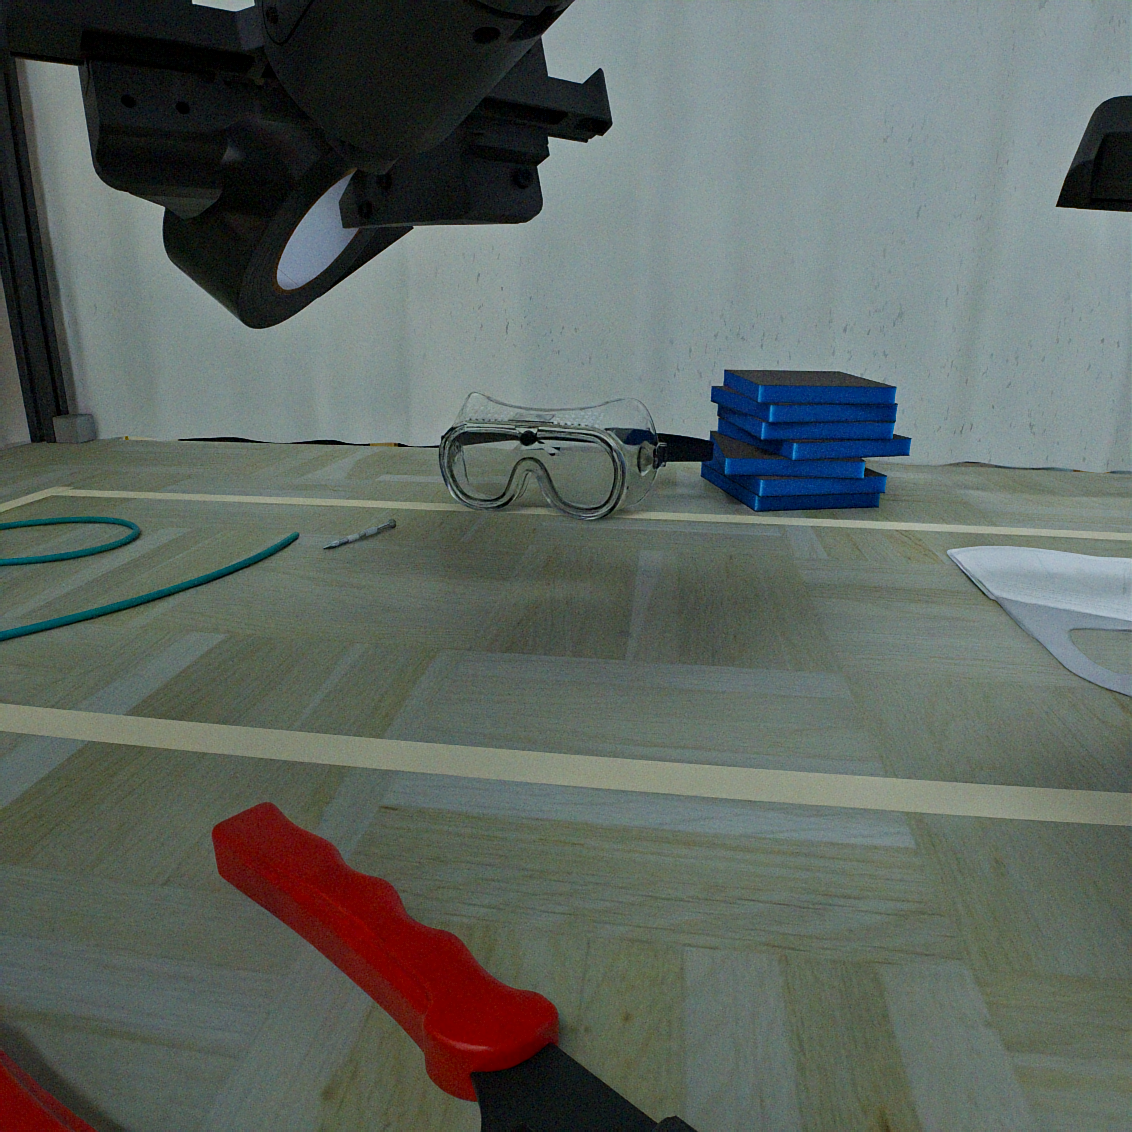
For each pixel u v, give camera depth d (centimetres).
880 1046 16.2
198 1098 15.0
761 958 18.6
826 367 75.3
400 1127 14.6
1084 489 65.9
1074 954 18.5
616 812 23.9
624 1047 16.3
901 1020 16.9
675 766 26.3
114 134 17.8
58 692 30.5
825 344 74.5
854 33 66.0
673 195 71.4
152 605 39.3
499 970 18.2
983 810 24.0
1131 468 73.5
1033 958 18.4
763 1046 16.3
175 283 79.8
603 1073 15.7
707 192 70.8
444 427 81.0
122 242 78.8
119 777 25.2
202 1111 14.7
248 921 19.5
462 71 17.3
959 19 63.2
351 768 26.0
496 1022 14.9
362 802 24.2
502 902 20.3
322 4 16.4
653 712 29.7
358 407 80.9
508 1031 14.8
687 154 70.5
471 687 31.5
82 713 29.0
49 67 73.6
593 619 38.2
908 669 33.3
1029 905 20.1
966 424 75.2
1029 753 27.0
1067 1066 15.7
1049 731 28.4
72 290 80.3
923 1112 14.8
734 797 24.6
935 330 71.0
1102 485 67.5
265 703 30.0
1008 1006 17.1
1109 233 67.5
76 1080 15.2
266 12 17.7
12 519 54.1
